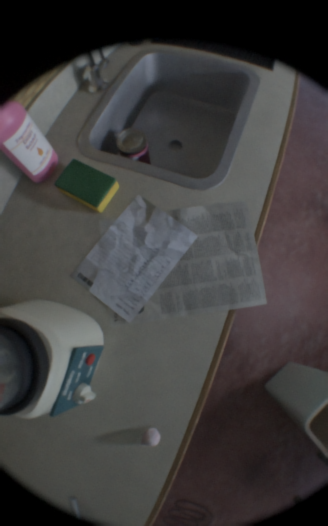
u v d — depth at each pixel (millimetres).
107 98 461
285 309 1290
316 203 1379
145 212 423
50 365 262
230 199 426
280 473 1159
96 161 440
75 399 304
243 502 1136
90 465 363
